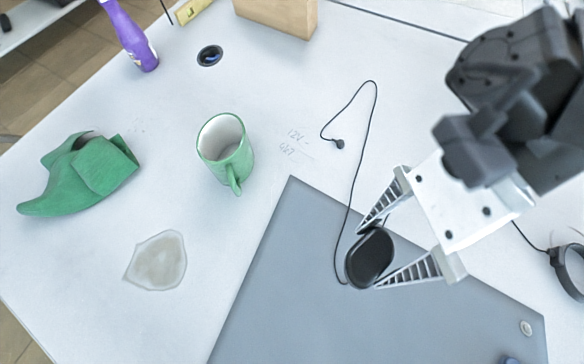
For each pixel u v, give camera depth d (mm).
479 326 349
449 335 344
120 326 357
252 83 605
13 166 497
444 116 154
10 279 391
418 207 440
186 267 396
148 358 338
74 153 467
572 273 382
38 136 534
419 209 438
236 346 342
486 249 402
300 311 362
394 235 414
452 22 719
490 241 408
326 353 337
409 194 270
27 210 421
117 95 592
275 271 390
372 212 300
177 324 357
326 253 402
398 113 550
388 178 470
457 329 348
